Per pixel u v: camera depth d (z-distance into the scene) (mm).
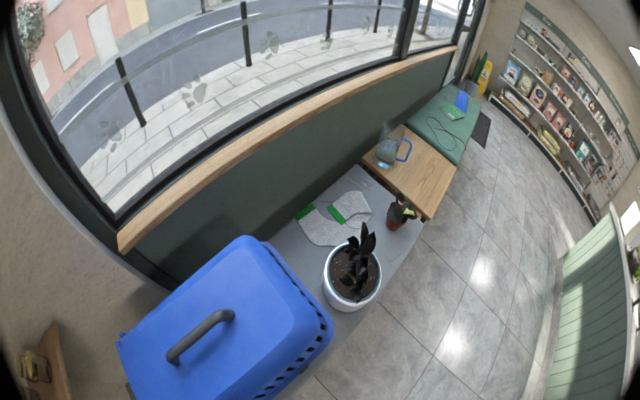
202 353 265
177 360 237
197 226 575
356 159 1265
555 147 1977
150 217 366
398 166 969
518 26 1816
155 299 504
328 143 910
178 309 298
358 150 1209
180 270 601
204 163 462
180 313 295
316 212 788
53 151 134
